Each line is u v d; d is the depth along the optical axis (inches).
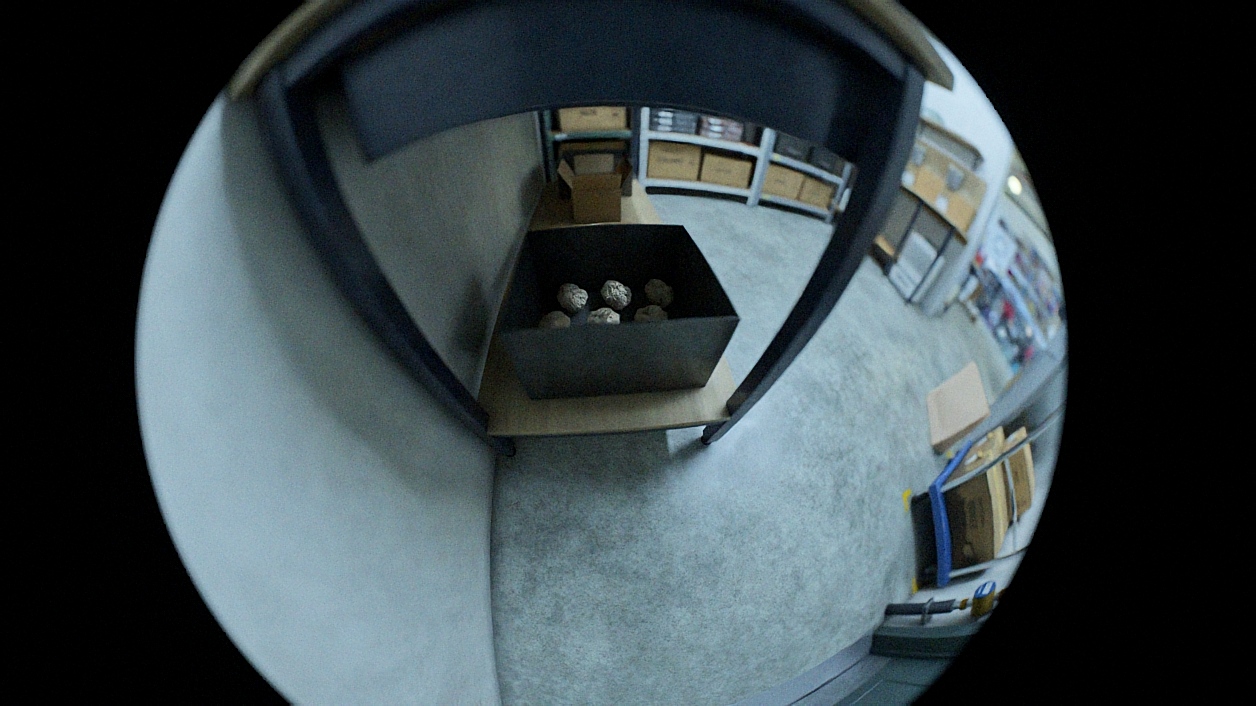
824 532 19.07
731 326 15.92
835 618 11.69
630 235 23.98
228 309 2.30
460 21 2.31
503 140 28.03
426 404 15.61
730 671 11.21
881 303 43.52
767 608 15.31
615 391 21.65
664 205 65.80
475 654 10.97
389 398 11.88
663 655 13.79
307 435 5.94
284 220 4.11
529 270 23.86
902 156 3.22
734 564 19.11
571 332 15.48
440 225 16.93
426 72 3.49
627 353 17.58
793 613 14.07
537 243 23.91
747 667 11.06
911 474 19.59
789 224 64.94
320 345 7.14
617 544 21.45
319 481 5.99
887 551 14.41
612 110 49.68
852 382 30.66
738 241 54.27
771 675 9.40
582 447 27.61
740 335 36.59
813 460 24.61
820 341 35.78
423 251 15.14
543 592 18.38
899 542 14.32
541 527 22.47
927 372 30.18
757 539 20.33
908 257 40.70
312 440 6.16
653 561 20.24
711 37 3.24
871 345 35.14
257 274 3.43
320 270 6.77
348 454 8.13
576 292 26.06
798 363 33.27
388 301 9.44
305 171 3.34
